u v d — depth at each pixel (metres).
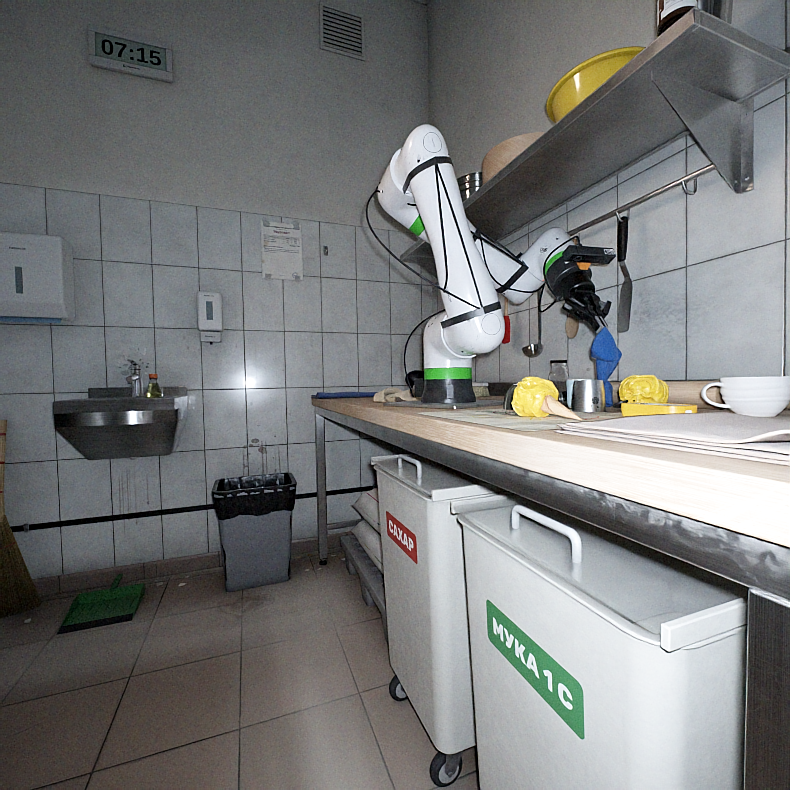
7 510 1.679
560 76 1.370
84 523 1.775
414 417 0.766
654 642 0.352
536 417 0.677
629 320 1.081
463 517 0.684
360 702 1.119
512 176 1.186
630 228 1.141
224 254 1.958
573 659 0.449
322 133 2.114
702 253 0.963
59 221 1.719
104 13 1.757
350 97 2.163
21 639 1.423
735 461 0.299
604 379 0.880
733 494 0.262
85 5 1.731
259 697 1.143
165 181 1.860
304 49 2.070
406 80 2.277
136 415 1.535
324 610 1.582
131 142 1.807
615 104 0.879
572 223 1.342
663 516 0.321
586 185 1.248
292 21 2.045
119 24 1.778
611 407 0.894
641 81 0.811
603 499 0.376
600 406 0.753
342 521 2.205
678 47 0.728
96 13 1.746
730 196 0.903
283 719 1.066
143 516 1.858
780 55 0.760
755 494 0.251
